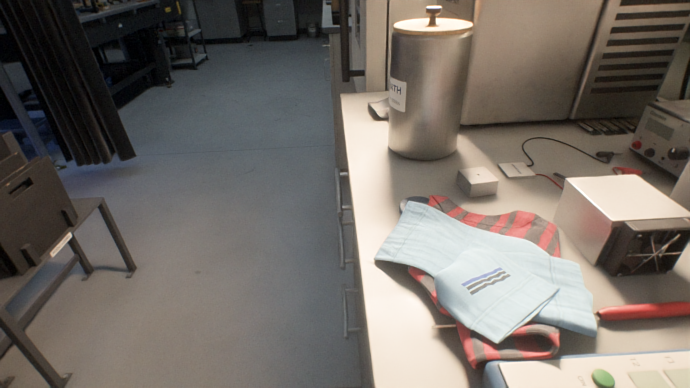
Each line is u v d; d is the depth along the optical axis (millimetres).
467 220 439
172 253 1770
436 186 520
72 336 1390
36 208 1169
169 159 2634
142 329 1404
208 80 4395
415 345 309
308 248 1762
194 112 3457
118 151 2362
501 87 635
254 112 3393
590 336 286
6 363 1304
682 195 410
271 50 5742
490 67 616
